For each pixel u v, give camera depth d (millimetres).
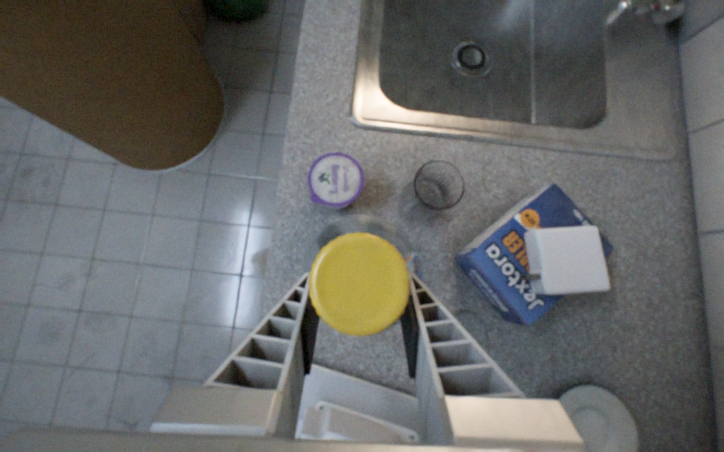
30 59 727
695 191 485
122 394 1263
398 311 99
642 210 485
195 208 1400
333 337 446
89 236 1373
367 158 494
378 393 421
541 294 402
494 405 73
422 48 722
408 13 738
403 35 727
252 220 1394
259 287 1344
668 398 438
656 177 495
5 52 694
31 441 60
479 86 707
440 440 74
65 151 1440
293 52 1544
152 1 882
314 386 421
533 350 446
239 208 1403
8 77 760
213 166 1436
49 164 1428
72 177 1419
